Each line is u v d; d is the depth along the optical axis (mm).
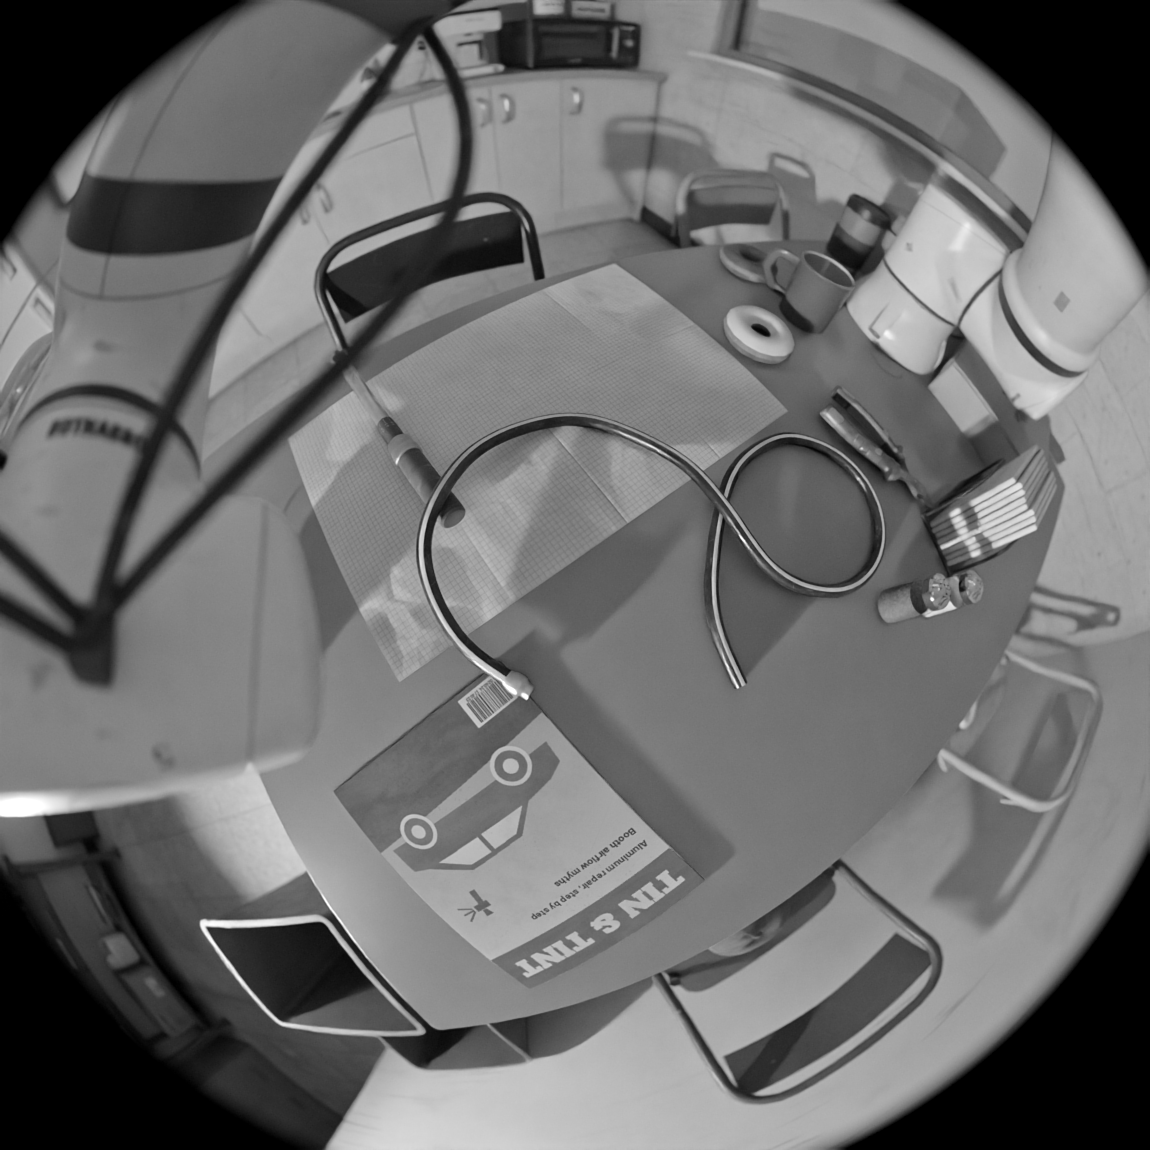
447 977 228
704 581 329
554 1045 470
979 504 267
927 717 295
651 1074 301
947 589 244
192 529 53
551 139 1014
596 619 327
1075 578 490
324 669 312
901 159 406
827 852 263
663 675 315
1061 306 92
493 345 406
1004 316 194
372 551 341
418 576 335
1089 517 401
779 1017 338
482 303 429
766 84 512
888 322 400
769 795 284
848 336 435
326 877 255
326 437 376
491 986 227
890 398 406
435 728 297
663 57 649
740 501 357
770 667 316
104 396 54
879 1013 159
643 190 1419
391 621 324
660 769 294
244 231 76
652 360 401
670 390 390
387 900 253
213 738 70
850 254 400
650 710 307
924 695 302
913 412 402
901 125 307
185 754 62
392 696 308
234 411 1285
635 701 309
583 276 444
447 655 318
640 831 275
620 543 345
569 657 319
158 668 57
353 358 63
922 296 320
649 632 325
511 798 283
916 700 301
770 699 308
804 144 636
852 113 395
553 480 360
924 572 339
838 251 411
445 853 267
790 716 303
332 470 364
